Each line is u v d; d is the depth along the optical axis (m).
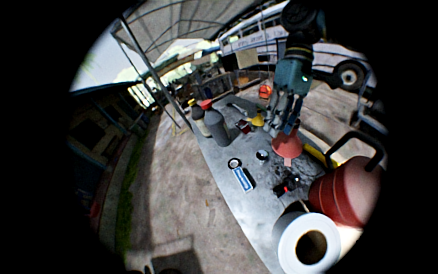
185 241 0.671
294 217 0.142
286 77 0.126
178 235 0.723
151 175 1.504
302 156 0.299
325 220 0.098
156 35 1.369
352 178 0.079
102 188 1.191
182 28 2.026
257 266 0.392
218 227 0.733
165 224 0.837
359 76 0.761
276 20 2.278
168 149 1.858
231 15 1.569
